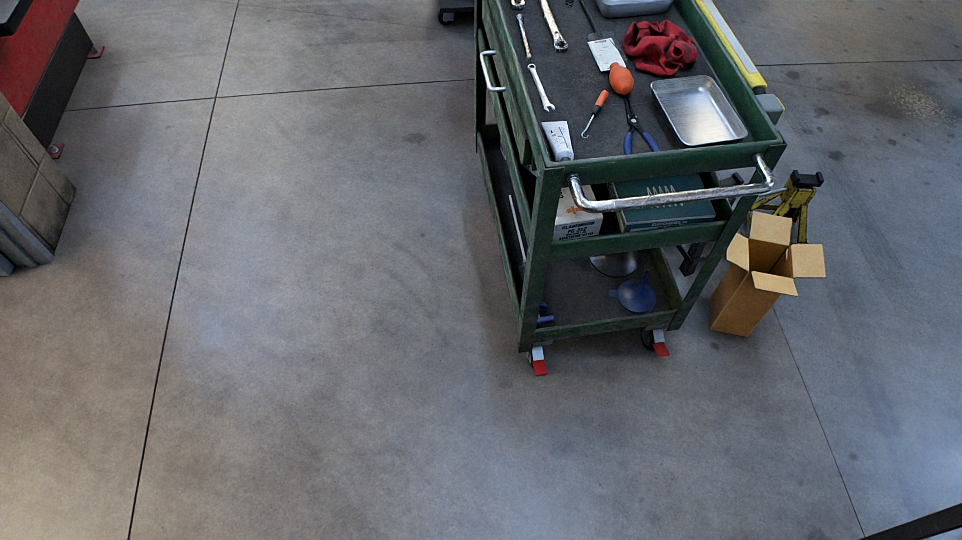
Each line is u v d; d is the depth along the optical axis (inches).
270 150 88.48
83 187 84.22
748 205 48.77
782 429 65.75
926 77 100.90
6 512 59.41
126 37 103.96
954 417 66.50
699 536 59.50
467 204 83.10
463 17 107.44
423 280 76.13
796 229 81.49
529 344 63.83
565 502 61.31
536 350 66.03
